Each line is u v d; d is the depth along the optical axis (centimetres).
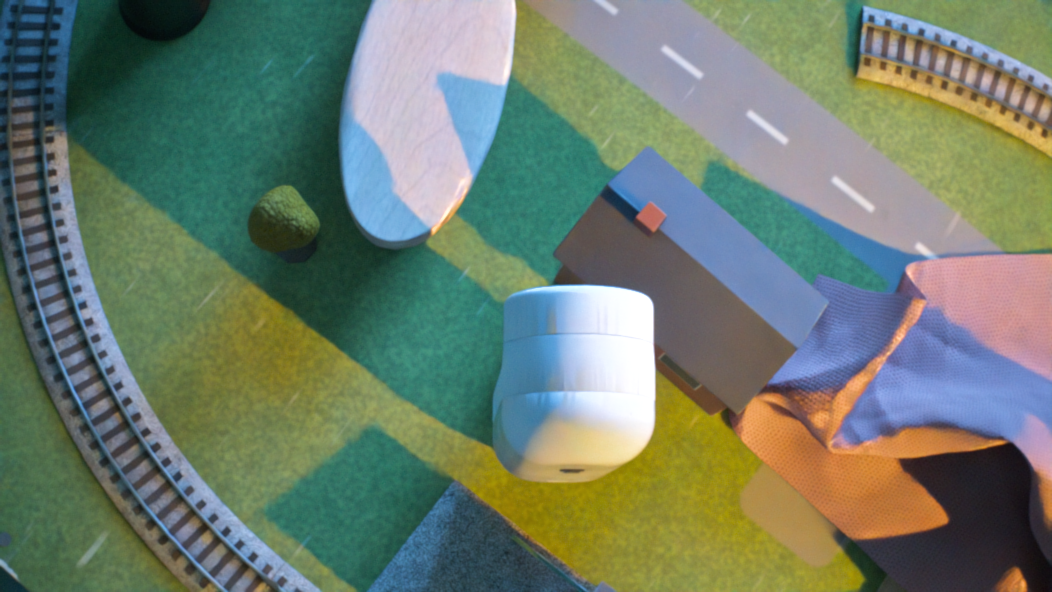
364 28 64.5
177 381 64.8
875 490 65.4
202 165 66.9
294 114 67.6
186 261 65.9
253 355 65.2
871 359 62.4
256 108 67.6
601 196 59.7
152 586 62.8
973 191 68.9
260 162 67.0
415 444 64.9
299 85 67.9
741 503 65.2
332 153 67.3
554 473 57.6
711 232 60.7
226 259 66.0
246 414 64.7
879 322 63.3
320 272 66.2
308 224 61.1
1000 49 70.6
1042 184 69.2
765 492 65.3
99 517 63.3
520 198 67.4
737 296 58.9
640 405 52.3
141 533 63.1
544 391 51.7
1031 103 69.6
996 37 70.7
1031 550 63.6
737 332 59.3
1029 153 69.5
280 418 64.7
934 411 62.8
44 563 62.7
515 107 68.3
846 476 65.6
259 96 67.7
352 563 63.6
